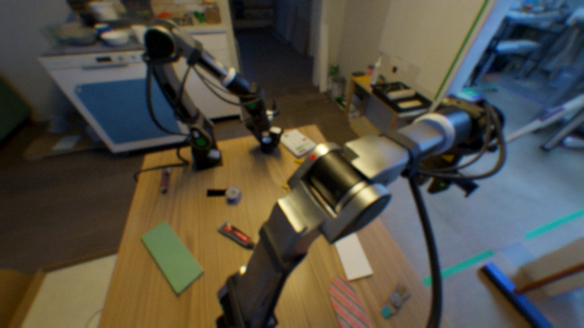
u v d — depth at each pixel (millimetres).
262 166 758
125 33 1370
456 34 1339
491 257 1276
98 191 1557
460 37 1320
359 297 468
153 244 533
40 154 1768
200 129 630
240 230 559
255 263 269
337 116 2402
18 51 1799
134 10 1624
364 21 2139
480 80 3276
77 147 1839
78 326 872
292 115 2393
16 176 1641
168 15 1621
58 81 1277
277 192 674
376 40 2031
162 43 462
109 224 1369
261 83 2992
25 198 1497
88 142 1890
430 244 240
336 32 2564
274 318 327
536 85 3190
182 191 668
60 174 1667
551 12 2821
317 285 483
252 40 4574
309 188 243
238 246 544
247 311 290
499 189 1669
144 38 450
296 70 3382
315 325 430
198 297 460
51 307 916
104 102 1431
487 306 1090
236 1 5065
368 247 551
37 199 1493
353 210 199
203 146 671
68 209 1441
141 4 1609
